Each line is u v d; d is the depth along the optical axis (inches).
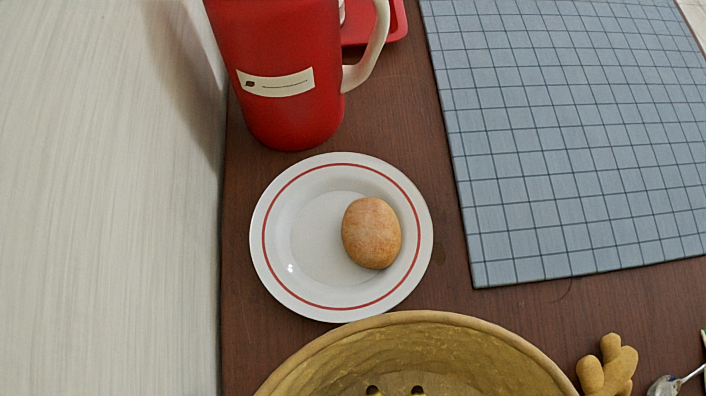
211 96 21.52
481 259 19.11
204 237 18.90
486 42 23.63
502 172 20.63
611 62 22.99
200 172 19.08
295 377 14.98
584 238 19.23
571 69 22.82
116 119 11.66
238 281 19.48
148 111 13.90
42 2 8.08
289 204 20.16
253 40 15.15
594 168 20.53
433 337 15.93
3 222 6.87
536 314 18.37
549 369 14.23
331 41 16.90
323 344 14.95
